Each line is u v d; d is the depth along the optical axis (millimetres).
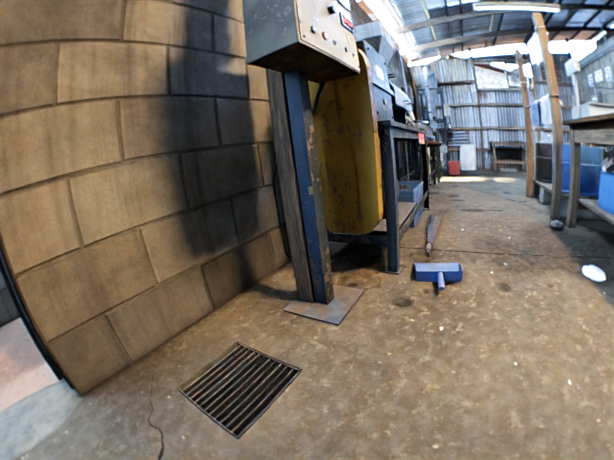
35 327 392
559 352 481
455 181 3647
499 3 1804
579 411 277
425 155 2160
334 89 1026
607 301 549
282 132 880
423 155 2170
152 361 719
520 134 4355
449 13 2911
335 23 719
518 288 863
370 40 1252
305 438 462
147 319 770
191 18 800
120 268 692
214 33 925
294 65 740
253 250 1273
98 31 482
